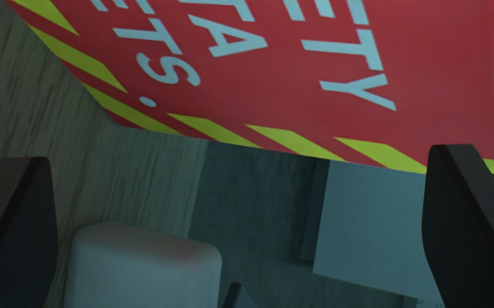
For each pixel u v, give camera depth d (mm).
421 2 195
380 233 3008
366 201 3083
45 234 106
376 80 236
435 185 112
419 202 2995
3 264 87
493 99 223
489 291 88
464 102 230
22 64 290
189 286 291
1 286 86
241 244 2546
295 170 3019
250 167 2589
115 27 265
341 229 3079
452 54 210
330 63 237
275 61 248
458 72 217
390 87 237
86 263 313
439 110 239
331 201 3144
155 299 296
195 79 280
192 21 243
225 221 2418
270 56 246
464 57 209
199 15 239
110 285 306
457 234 101
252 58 251
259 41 240
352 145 284
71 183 321
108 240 311
